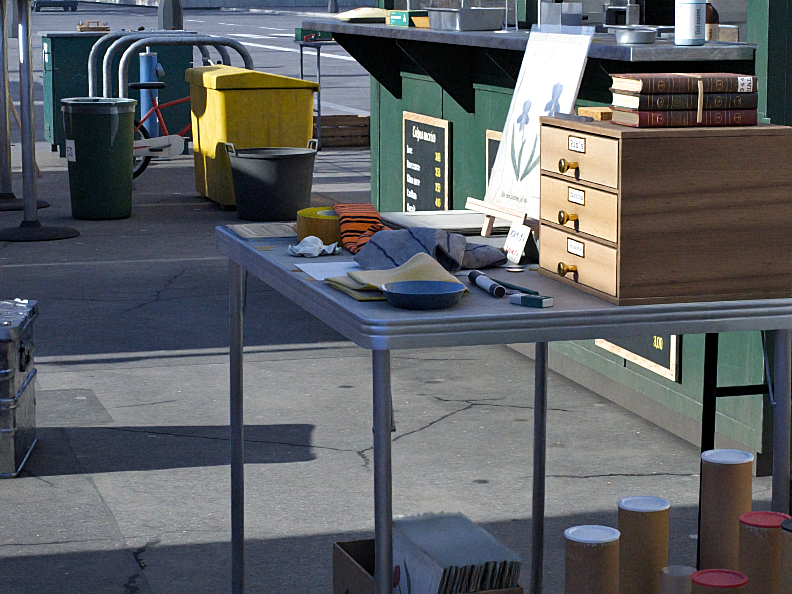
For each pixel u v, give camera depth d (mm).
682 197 2521
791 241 2571
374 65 7252
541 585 3586
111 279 7689
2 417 4585
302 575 3853
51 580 3821
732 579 2185
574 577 2241
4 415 4584
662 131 2499
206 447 4914
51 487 4526
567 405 5390
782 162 2552
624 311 2498
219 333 6504
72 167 9590
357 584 3225
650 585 2371
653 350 5107
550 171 2746
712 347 3208
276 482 4569
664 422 5101
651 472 4653
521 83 3186
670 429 5066
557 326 2478
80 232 9133
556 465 4723
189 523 4224
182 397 5505
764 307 2552
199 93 10290
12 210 10004
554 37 3107
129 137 9608
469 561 3113
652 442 4955
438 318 2433
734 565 2398
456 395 5524
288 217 9547
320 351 6184
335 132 13775
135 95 13054
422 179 7022
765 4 4449
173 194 10751
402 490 4495
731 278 2556
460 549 3178
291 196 9527
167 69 13086
